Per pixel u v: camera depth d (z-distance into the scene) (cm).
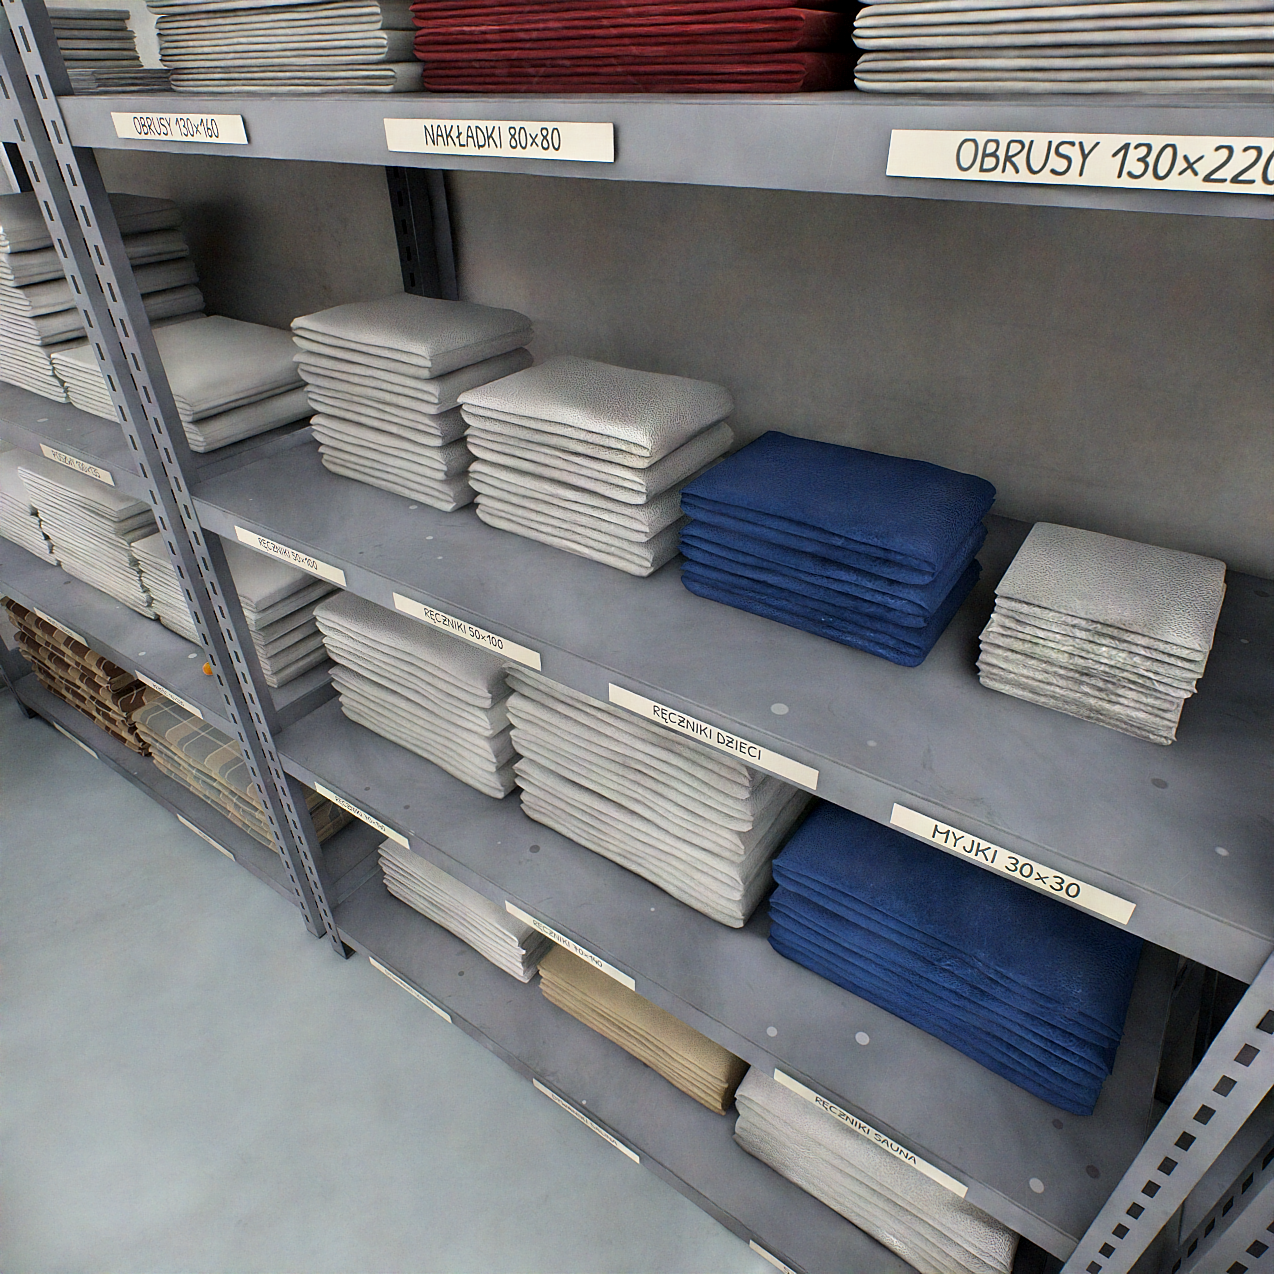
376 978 154.7
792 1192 115.4
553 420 83.7
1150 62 42.5
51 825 187.6
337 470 109.5
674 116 47.7
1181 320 80.6
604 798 104.6
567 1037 134.3
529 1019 137.0
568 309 121.8
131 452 108.6
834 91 54.6
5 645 212.0
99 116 79.1
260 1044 144.6
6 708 222.7
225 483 108.6
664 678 72.6
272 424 123.1
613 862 109.8
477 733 114.5
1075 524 95.1
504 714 113.2
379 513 100.5
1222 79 41.5
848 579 72.4
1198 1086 58.0
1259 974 51.4
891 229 91.7
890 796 62.1
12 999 152.4
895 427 101.9
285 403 123.9
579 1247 119.0
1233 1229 62.3
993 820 58.5
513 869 109.1
